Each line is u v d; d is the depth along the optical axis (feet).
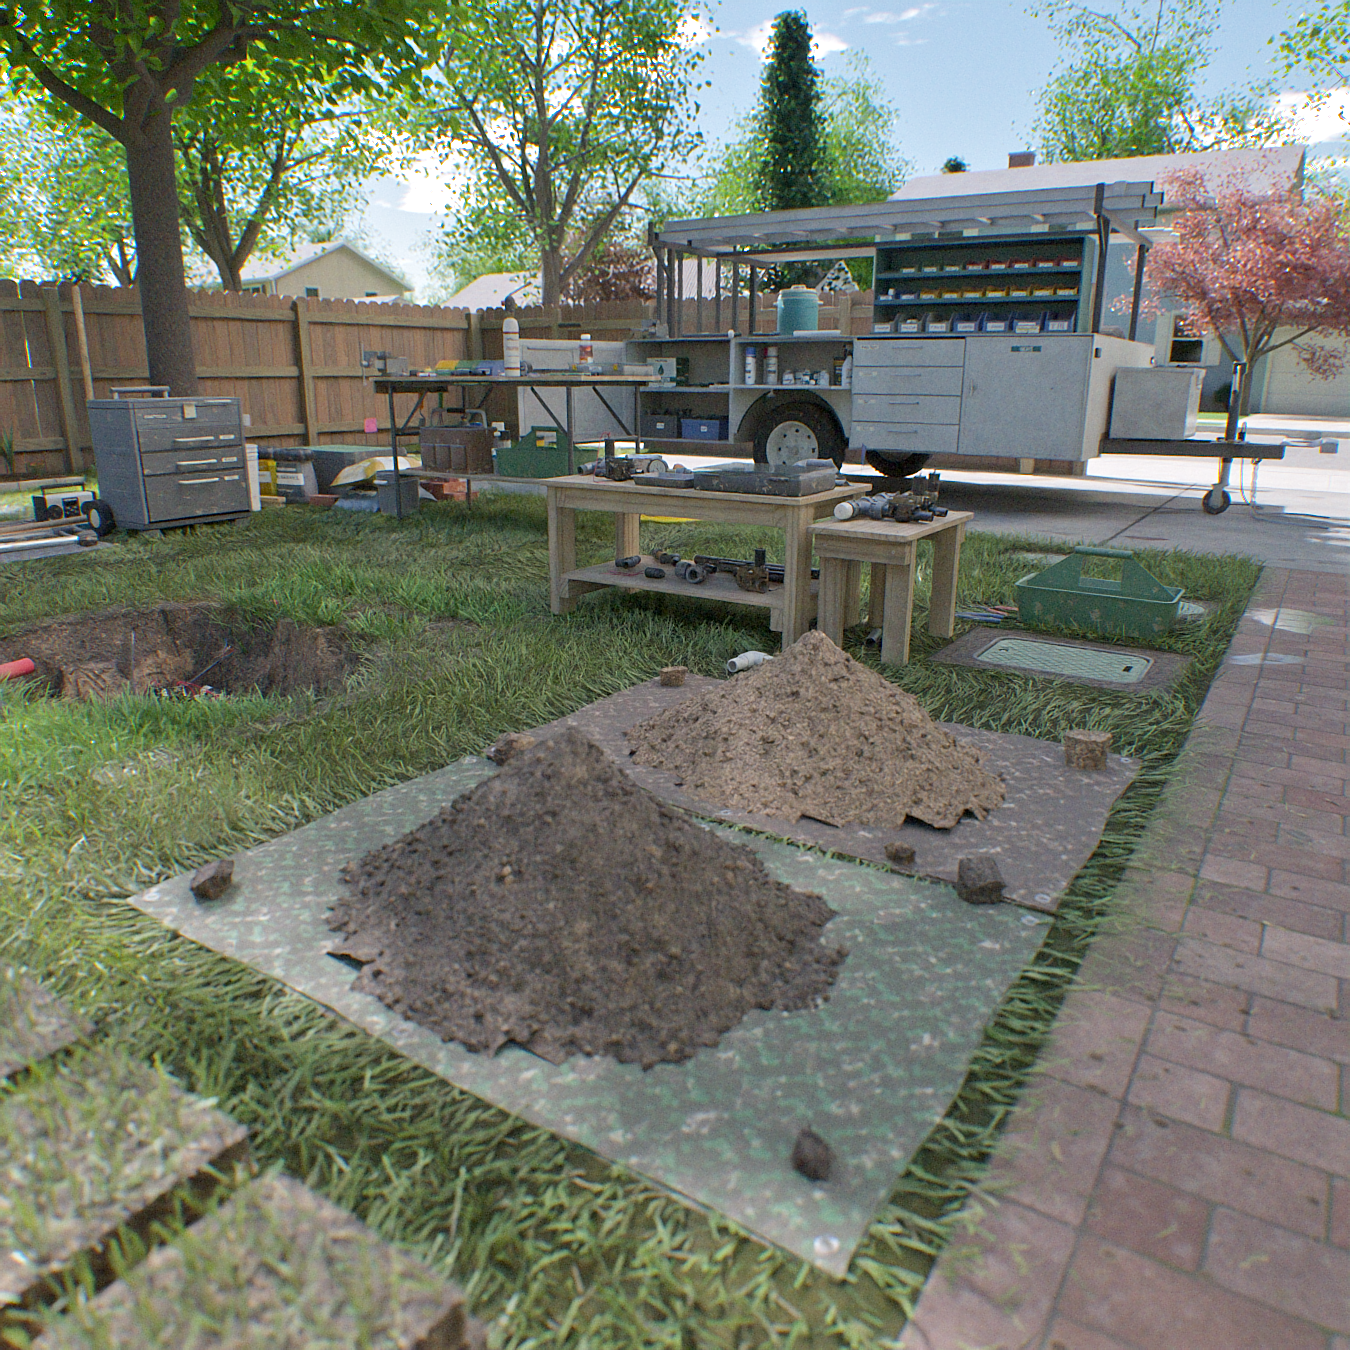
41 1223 2.238
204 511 15.794
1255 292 73.307
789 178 111.767
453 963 3.932
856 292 28.655
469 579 12.260
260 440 30.251
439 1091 3.462
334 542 14.998
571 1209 2.928
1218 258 77.842
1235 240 80.975
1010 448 17.594
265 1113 3.173
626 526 11.150
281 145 51.149
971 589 11.397
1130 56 142.643
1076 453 16.995
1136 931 4.483
